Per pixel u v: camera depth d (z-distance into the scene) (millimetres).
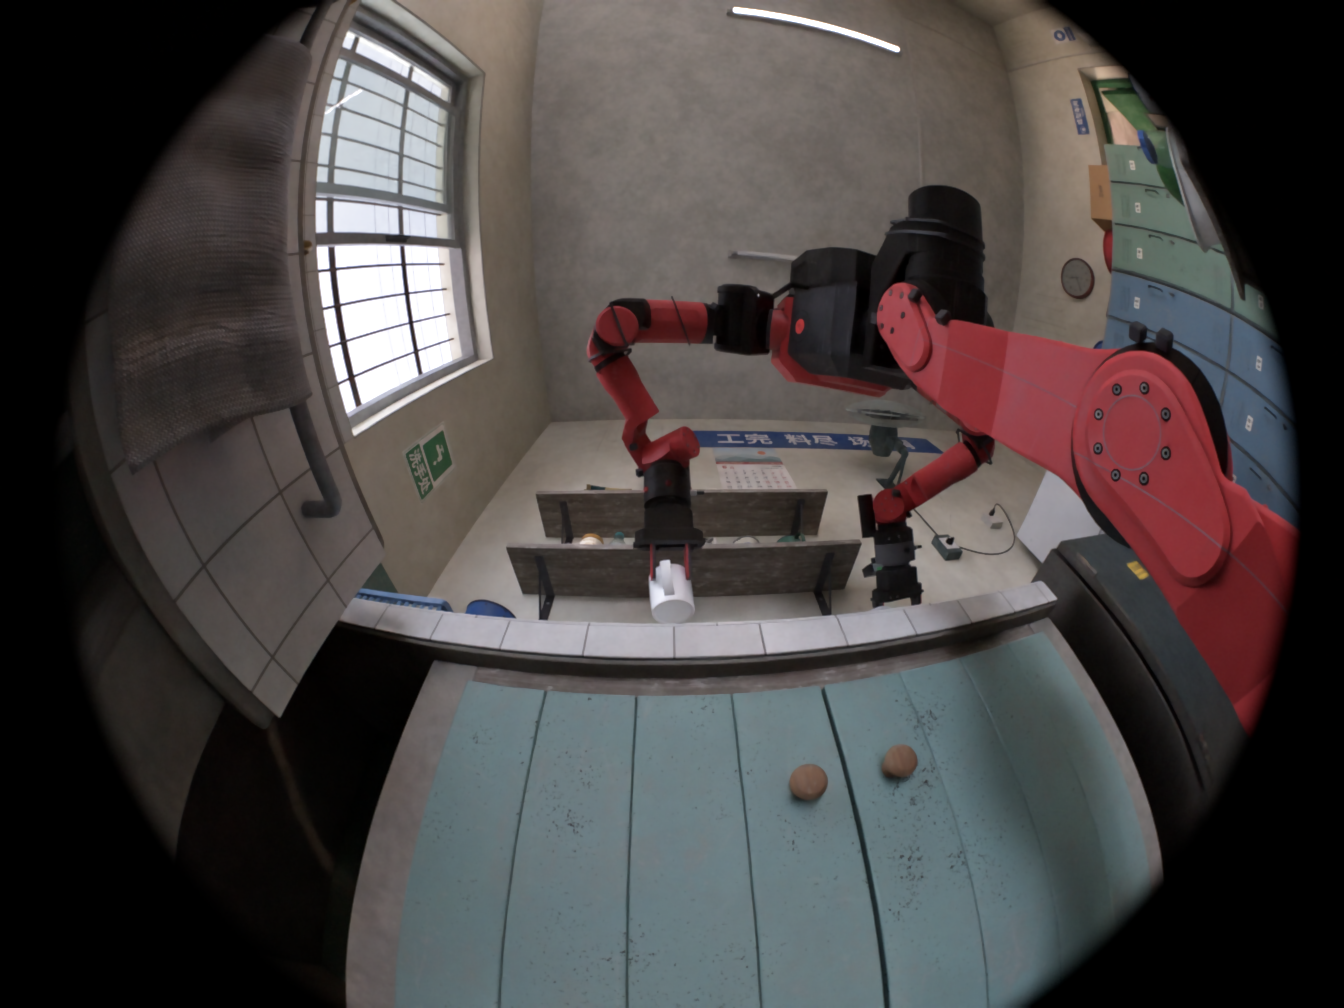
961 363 292
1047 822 140
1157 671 175
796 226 1770
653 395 2369
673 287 1995
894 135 1330
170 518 82
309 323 207
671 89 1273
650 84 1247
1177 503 69
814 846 205
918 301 336
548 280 1937
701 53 1102
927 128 1240
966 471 593
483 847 194
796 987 89
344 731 509
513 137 1218
